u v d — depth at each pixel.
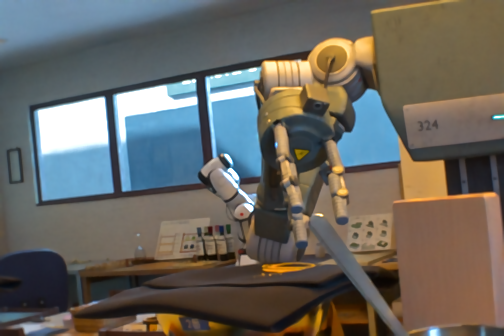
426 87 1.320
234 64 5.561
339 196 0.936
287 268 1.036
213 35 5.620
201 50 5.671
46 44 5.808
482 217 0.809
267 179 1.200
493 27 1.284
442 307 0.855
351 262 0.685
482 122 1.299
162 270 5.100
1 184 6.667
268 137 1.019
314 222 0.701
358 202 5.136
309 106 1.001
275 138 0.987
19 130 6.547
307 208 1.334
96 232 6.175
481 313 0.816
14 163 6.574
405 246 0.890
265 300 0.822
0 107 6.650
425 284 0.871
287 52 5.348
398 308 4.420
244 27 5.500
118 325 3.355
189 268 5.000
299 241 0.931
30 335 3.280
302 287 0.858
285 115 1.004
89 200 6.185
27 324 3.648
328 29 5.202
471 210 0.819
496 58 1.283
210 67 5.639
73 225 6.287
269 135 1.017
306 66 1.119
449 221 0.842
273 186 1.198
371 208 5.095
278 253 1.295
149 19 5.395
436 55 1.314
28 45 5.763
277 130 0.993
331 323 3.617
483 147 1.312
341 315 4.677
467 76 1.298
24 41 5.610
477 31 1.292
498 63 1.282
